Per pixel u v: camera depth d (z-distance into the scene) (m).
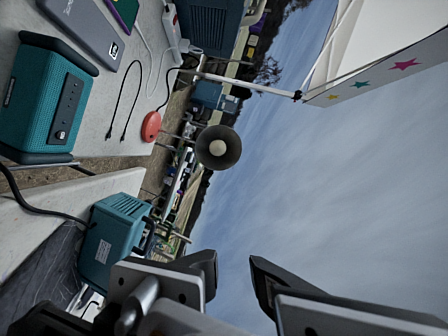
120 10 0.258
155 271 0.055
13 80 0.156
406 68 0.764
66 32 0.200
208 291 0.084
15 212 0.213
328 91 1.126
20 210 0.219
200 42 0.533
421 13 0.980
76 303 0.364
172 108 2.811
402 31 1.039
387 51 1.082
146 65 0.405
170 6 0.391
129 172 0.535
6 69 0.159
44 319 0.053
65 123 0.179
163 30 0.429
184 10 0.429
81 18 0.200
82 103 0.196
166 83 0.573
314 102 1.329
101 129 0.322
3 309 0.213
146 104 0.477
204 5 0.394
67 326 0.050
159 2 0.369
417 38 0.970
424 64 0.717
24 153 0.155
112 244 0.352
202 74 1.558
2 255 0.216
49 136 0.168
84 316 0.558
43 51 0.150
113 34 0.256
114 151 0.395
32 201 0.232
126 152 0.456
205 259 0.090
